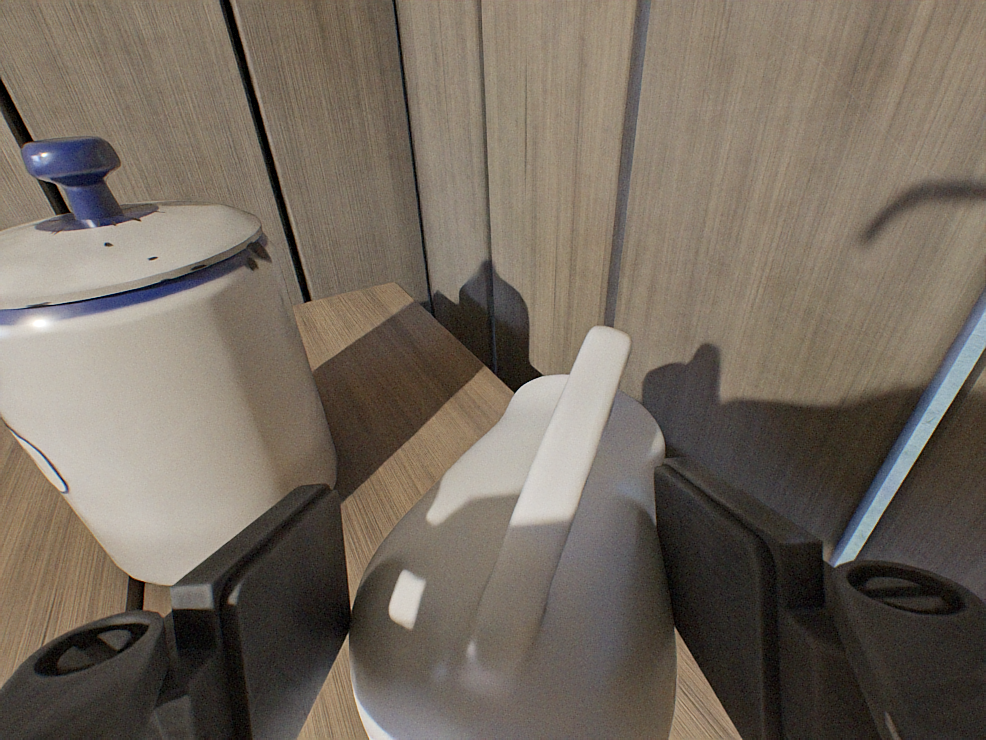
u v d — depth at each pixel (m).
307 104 0.427
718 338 0.231
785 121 0.176
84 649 0.052
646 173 0.239
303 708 0.072
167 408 0.153
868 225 0.163
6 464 0.265
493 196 0.377
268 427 0.183
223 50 0.382
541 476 0.070
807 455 0.208
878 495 1.284
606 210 0.270
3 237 0.150
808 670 0.051
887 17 0.143
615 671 0.070
